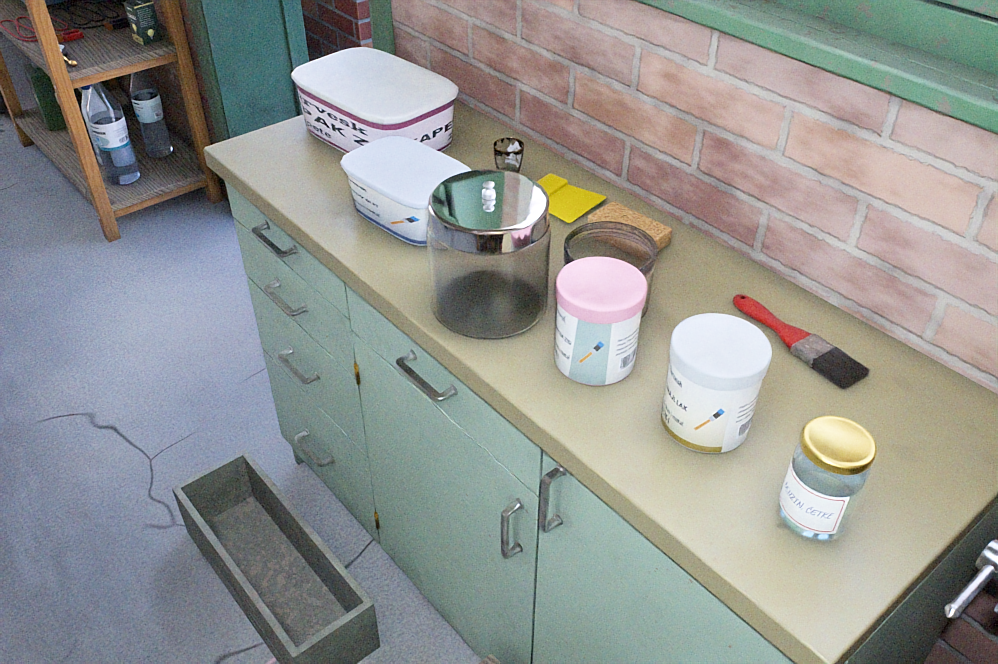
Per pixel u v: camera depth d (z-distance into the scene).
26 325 2.475
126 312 2.520
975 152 0.968
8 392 2.266
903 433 1.008
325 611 1.763
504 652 1.483
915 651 1.187
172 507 1.981
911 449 0.989
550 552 1.191
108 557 1.878
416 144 1.364
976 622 1.240
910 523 0.910
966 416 1.029
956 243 1.029
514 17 1.466
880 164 1.062
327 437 1.749
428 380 1.266
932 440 1.000
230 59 2.590
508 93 1.562
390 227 1.309
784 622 0.822
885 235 1.097
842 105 1.069
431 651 1.712
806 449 0.840
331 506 1.984
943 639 1.301
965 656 1.281
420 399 1.316
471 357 1.108
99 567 1.859
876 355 1.112
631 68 1.310
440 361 1.149
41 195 3.011
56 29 2.701
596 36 1.338
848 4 1.046
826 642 0.806
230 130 2.704
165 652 1.709
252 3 2.549
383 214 1.304
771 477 0.957
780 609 0.833
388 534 1.704
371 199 1.305
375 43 1.808
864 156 1.074
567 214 1.351
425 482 1.440
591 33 1.344
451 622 1.631
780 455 0.982
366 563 1.867
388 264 1.262
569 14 1.363
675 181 1.336
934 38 0.985
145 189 2.811
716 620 0.948
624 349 1.041
